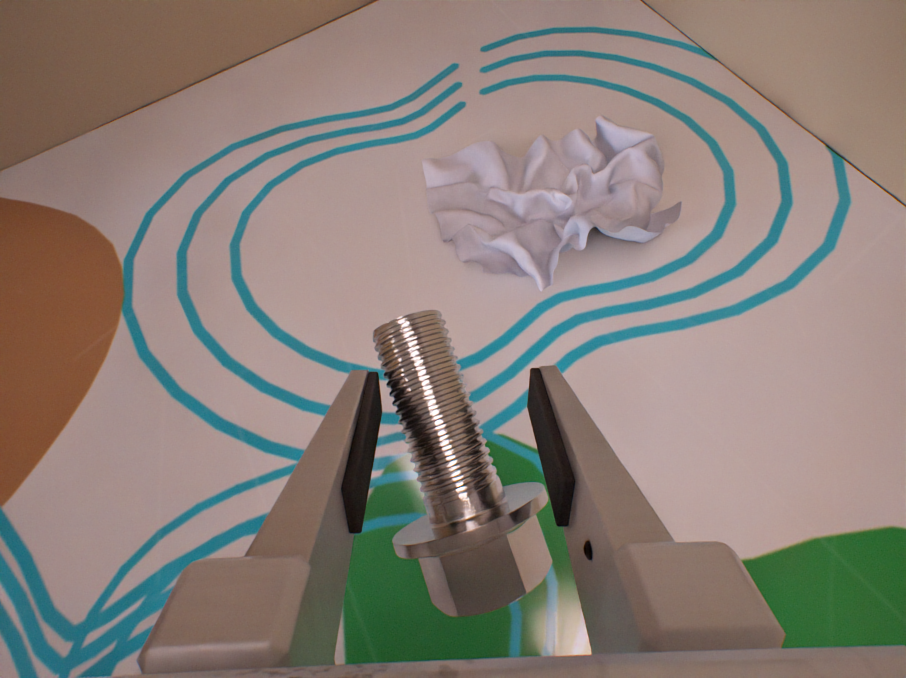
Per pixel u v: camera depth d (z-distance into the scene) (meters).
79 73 0.335
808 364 0.262
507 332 0.281
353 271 0.304
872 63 0.273
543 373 0.098
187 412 0.275
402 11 0.396
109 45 0.332
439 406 0.092
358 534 0.244
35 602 0.242
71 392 0.285
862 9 0.264
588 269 0.294
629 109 0.340
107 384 0.285
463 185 0.315
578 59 0.362
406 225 0.315
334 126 0.353
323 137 0.349
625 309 0.282
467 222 0.302
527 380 0.269
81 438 0.273
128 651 0.231
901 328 0.267
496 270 0.285
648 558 0.052
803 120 0.321
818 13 0.283
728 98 0.338
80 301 0.309
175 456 0.266
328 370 0.279
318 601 0.056
